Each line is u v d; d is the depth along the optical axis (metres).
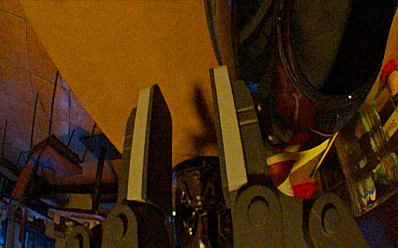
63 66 0.103
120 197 0.052
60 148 1.027
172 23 0.096
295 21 0.075
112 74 0.116
